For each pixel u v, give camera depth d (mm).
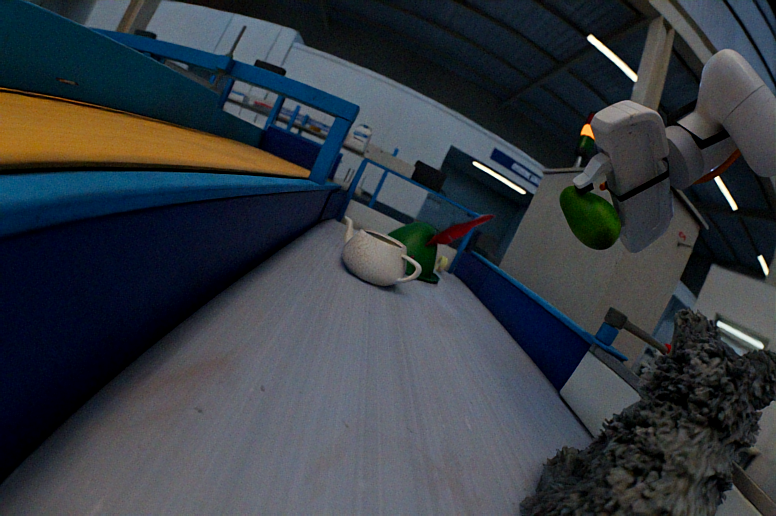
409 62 7738
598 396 352
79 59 211
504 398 355
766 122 120
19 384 65
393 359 336
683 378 138
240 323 262
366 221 1122
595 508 106
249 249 356
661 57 2224
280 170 512
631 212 286
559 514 125
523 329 644
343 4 6340
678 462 99
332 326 344
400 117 4316
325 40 7503
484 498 181
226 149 460
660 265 541
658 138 221
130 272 138
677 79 3121
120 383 135
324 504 137
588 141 878
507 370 454
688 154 218
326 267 532
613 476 116
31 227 62
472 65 6967
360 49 7610
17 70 135
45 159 79
